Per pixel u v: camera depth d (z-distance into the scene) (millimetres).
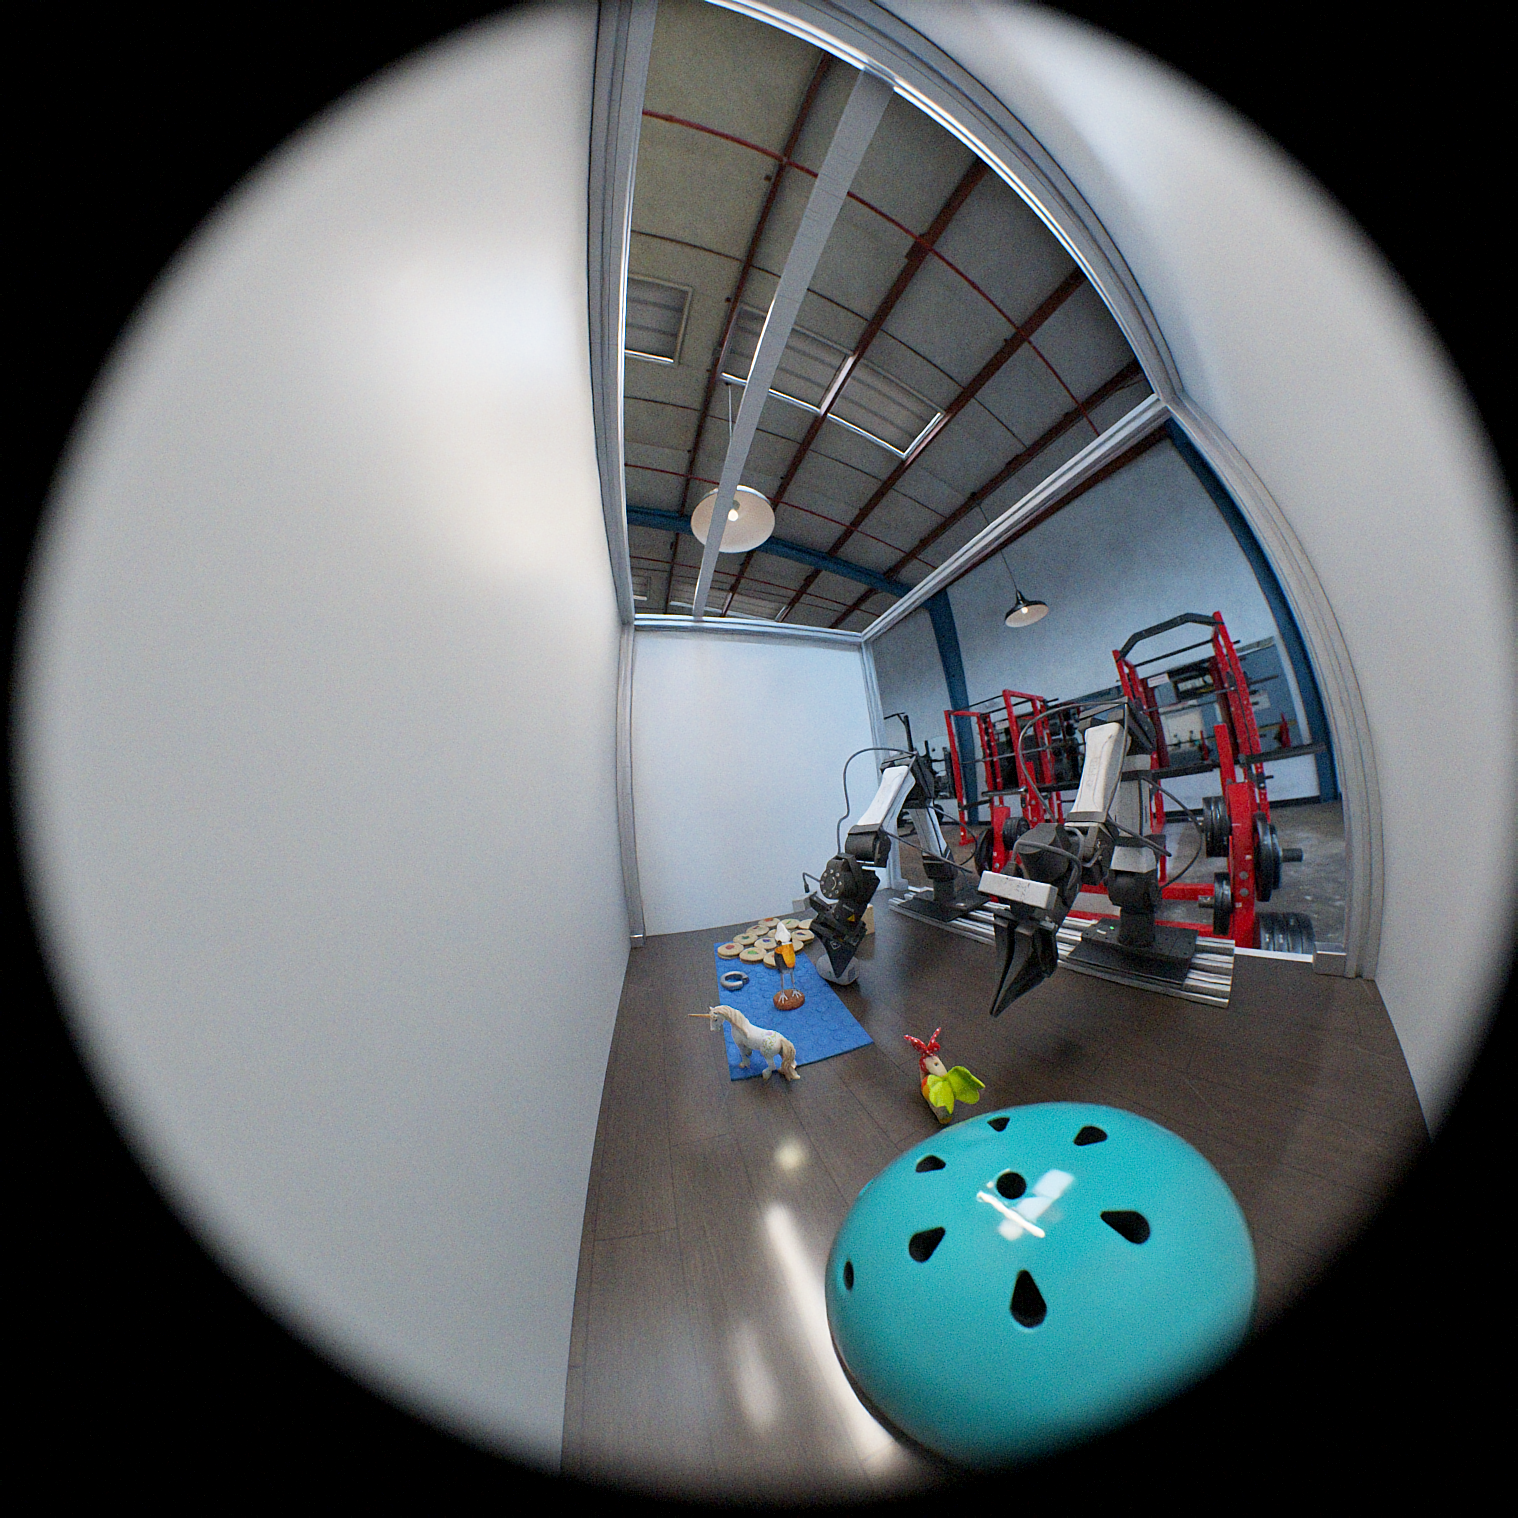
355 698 75
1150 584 2881
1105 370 1686
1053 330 1534
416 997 80
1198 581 2236
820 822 1076
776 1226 114
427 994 87
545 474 232
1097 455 355
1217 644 1871
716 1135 216
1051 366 1819
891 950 639
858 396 2992
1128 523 2956
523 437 170
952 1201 70
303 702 50
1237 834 530
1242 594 1736
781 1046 312
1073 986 335
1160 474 2274
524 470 189
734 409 3193
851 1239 75
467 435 107
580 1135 167
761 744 1060
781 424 3440
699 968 637
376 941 69
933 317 1826
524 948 203
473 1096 84
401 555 89
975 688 6305
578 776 457
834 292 1734
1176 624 1843
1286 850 364
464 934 132
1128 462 2619
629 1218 110
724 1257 87
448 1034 89
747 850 976
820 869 1043
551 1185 96
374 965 64
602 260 133
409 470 77
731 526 2507
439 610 127
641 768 917
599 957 427
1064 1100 166
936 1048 251
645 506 4774
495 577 186
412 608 104
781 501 4581
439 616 128
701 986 558
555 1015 221
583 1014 293
